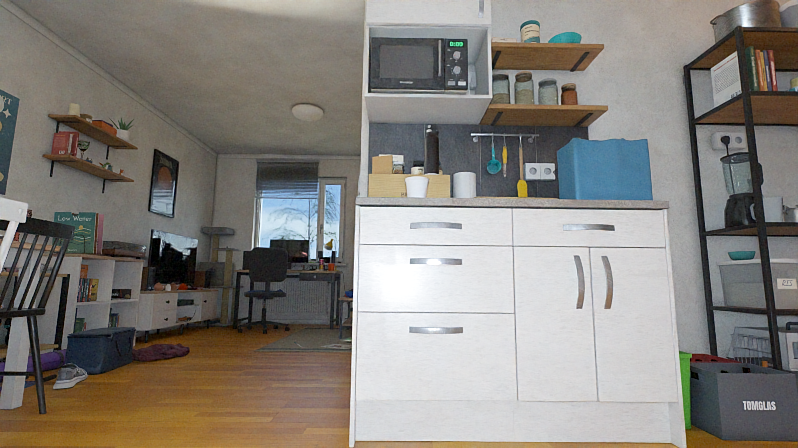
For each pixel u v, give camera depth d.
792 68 2.296
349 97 4.269
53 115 3.193
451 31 2.017
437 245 1.721
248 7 2.889
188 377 2.509
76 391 2.165
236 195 6.111
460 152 2.237
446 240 1.570
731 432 1.571
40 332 2.964
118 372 2.625
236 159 6.190
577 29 2.361
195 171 5.537
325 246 5.609
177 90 4.154
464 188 2.046
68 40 3.309
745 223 1.984
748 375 1.599
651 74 2.326
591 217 1.589
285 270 4.866
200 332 4.749
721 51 2.138
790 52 2.141
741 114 2.140
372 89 1.934
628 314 1.537
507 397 1.490
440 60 1.879
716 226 2.204
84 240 3.170
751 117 1.882
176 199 5.069
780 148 2.272
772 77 1.980
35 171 3.089
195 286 5.171
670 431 1.538
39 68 3.113
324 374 2.631
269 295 4.812
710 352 2.092
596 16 2.374
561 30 2.359
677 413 1.501
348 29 3.127
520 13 2.371
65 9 2.931
